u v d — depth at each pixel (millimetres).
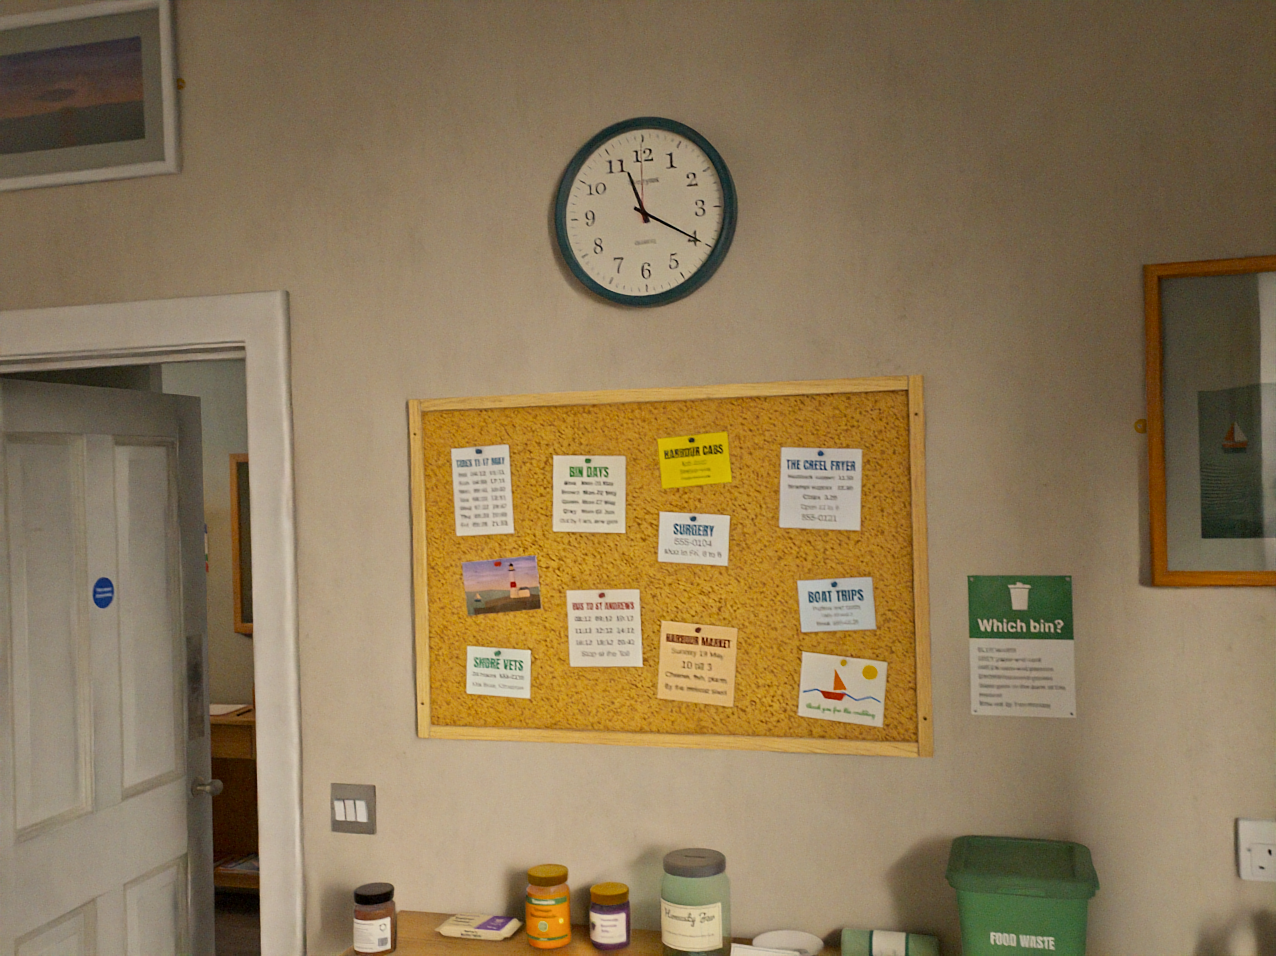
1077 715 1835
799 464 1935
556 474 2053
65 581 2910
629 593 2019
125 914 3084
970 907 1671
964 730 1882
